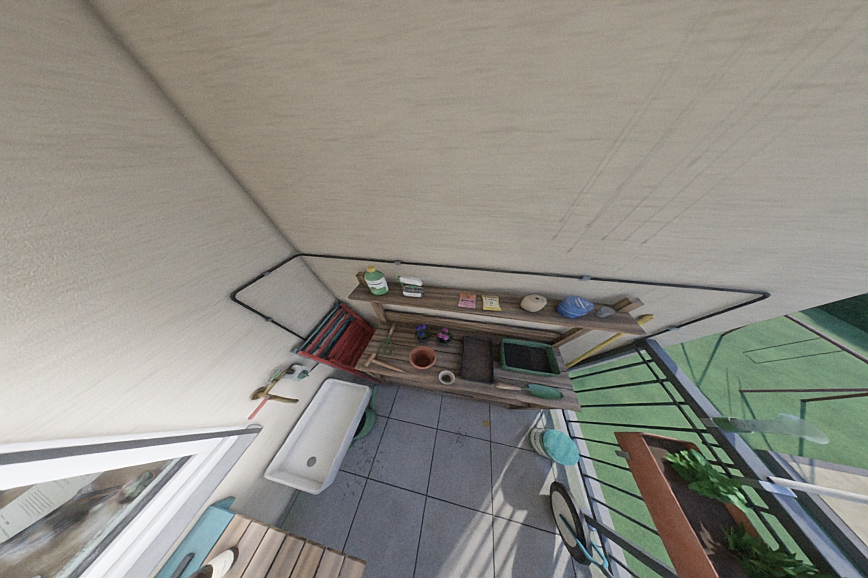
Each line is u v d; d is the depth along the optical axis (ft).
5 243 0.967
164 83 1.293
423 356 3.299
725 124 0.995
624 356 3.611
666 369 2.565
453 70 1.010
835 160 1.030
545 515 3.392
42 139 1.004
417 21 0.902
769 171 1.114
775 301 1.891
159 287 1.501
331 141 1.407
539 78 0.979
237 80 1.209
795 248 1.443
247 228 2.026
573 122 1.092
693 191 1.261
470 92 1.066
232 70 1.173
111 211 1.237
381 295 2.555
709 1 0.742
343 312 3.876
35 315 1.070
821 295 1.740
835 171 1.065
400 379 4.241
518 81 1.001
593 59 0.901
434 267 2.417
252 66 1.141
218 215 1.770
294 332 2.871
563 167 1.281
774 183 1.154
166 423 1.694
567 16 0.822
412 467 3.936
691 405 2.249
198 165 1.582
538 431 4.066
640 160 1.178
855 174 1.061
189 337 1.734
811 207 1.218
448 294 2.540
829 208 1.206
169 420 1.709
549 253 1.903
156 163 1.374
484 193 1.522
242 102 1.303
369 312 4.095
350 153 1.453
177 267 1.576
